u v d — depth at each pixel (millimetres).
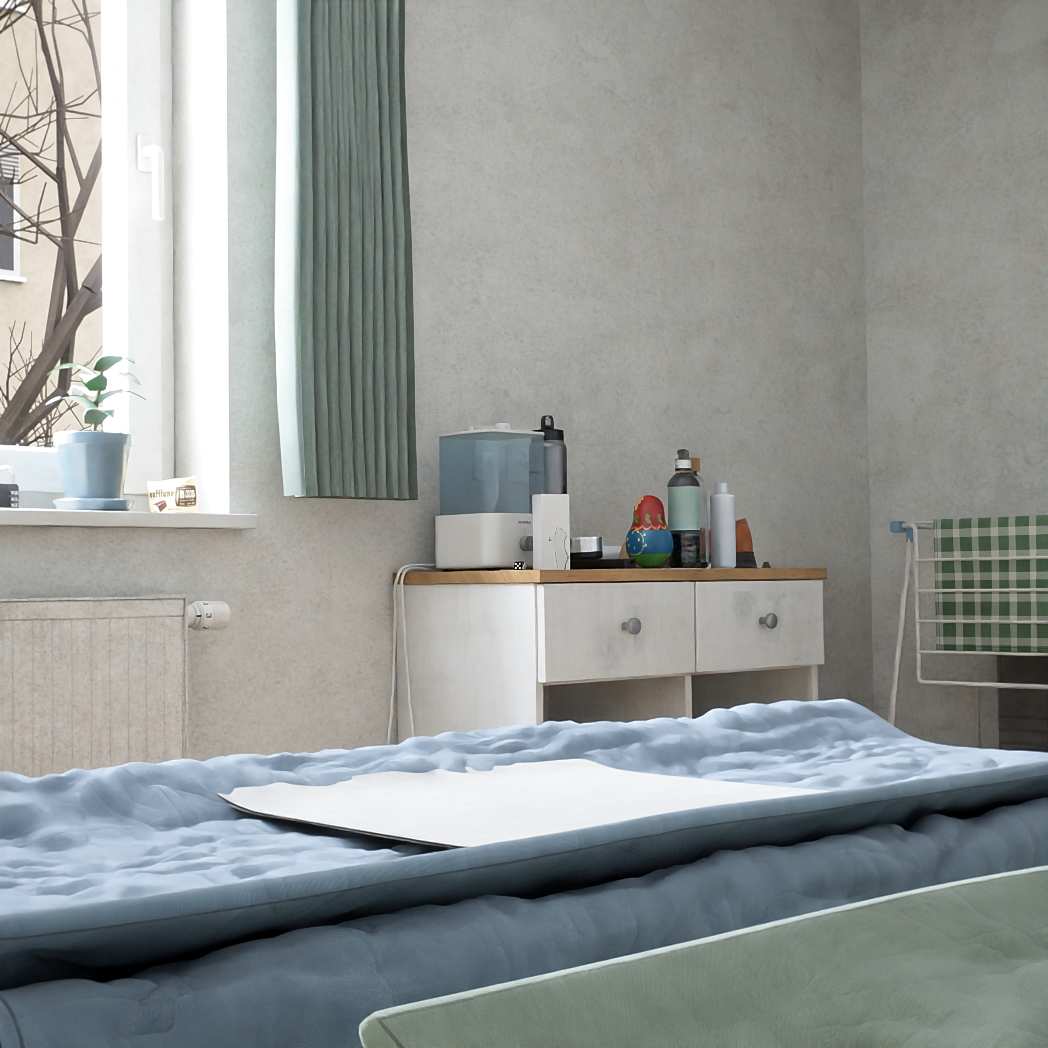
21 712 2675
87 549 2863
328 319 3053
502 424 3251
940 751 1858
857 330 4357
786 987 656
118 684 2791
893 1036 639
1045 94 4033
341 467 3051
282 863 1151
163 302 3174
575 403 3659
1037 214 4044
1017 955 739
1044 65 4036
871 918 721
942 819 1205
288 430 2998
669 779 1496
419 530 3353
